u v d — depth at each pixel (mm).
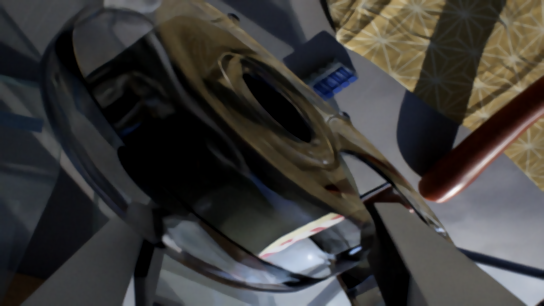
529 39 436
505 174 514
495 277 585
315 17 406
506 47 438
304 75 431
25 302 102
